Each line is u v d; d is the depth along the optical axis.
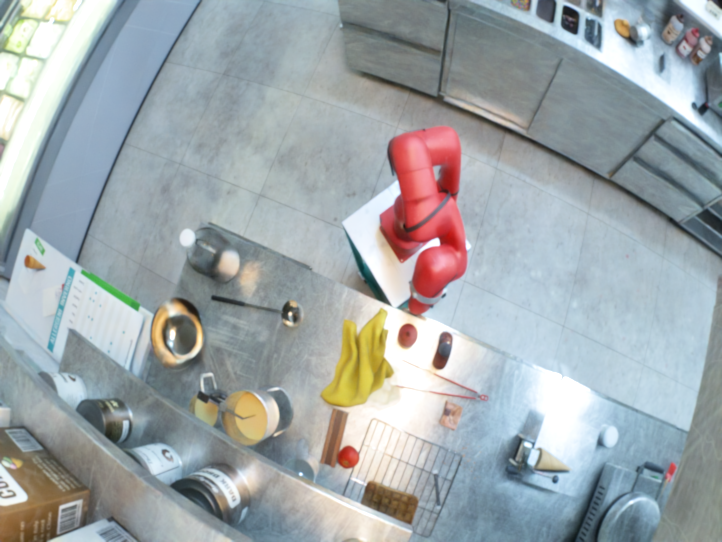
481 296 2.159
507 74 1.832
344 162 2.348
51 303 1.378
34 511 0.344
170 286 2.332
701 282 2.019
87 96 1.981
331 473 1.228
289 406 1.269
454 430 1.215
